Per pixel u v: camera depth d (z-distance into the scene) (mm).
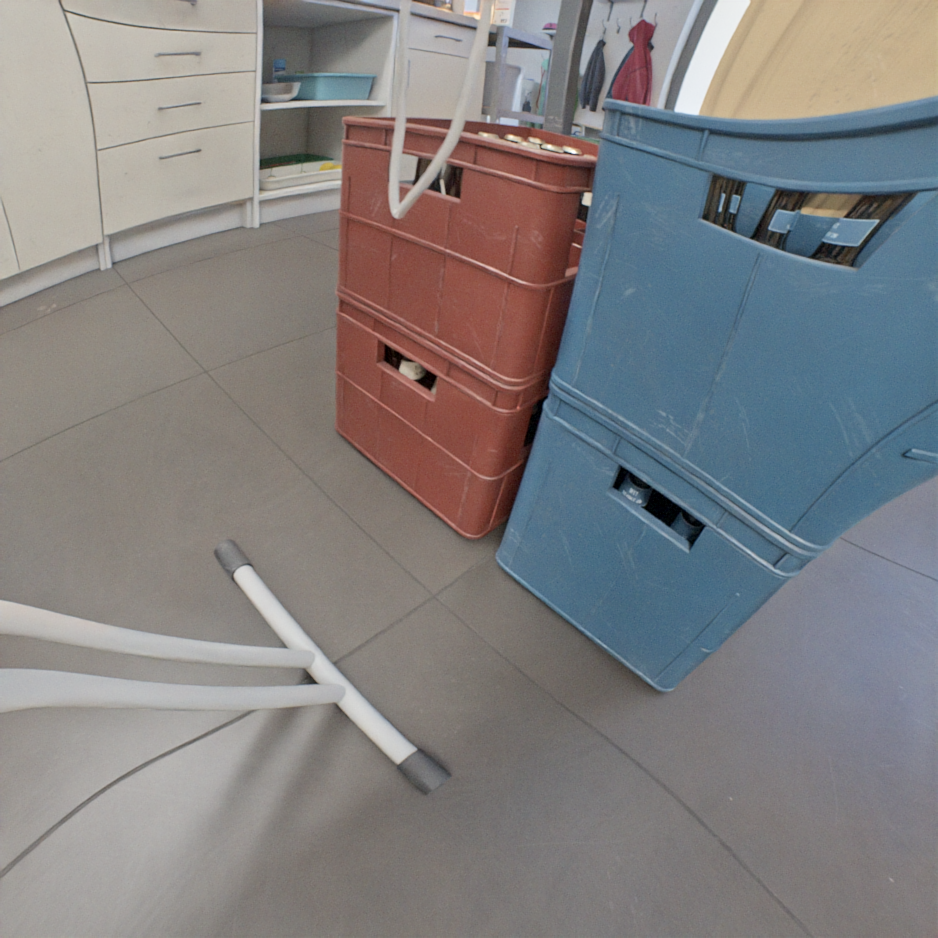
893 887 353
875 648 500
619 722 438
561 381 443
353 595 581
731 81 495
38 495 650
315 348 1018
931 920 346
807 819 369
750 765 393
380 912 304
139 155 1244
